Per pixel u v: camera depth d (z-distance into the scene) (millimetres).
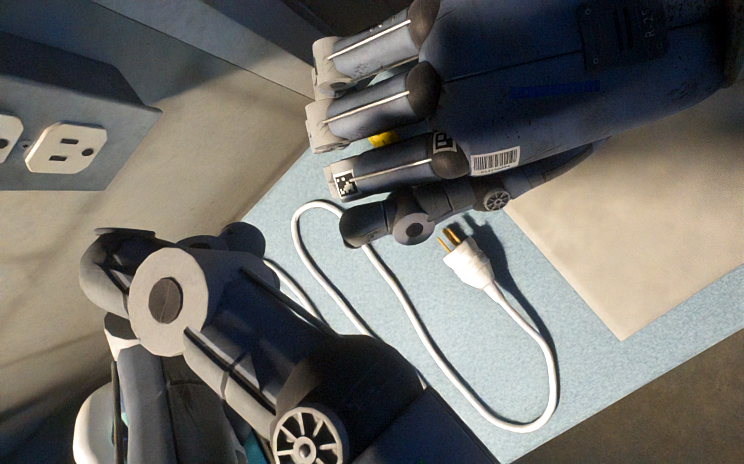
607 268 328
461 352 374
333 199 405
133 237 129
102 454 374
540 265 345
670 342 318
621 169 320
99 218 345
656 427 1103
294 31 434
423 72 210
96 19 212
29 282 353
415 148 231
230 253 123
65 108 190
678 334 316
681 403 1080
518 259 351
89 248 125
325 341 100
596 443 1157
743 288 300
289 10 525
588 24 200
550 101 207
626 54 202
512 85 205
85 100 194
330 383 87
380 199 389
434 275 377
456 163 219
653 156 312
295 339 101
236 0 318
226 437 114
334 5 648
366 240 263
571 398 345
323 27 625
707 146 300
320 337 104
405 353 392
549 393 351
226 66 300
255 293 111
